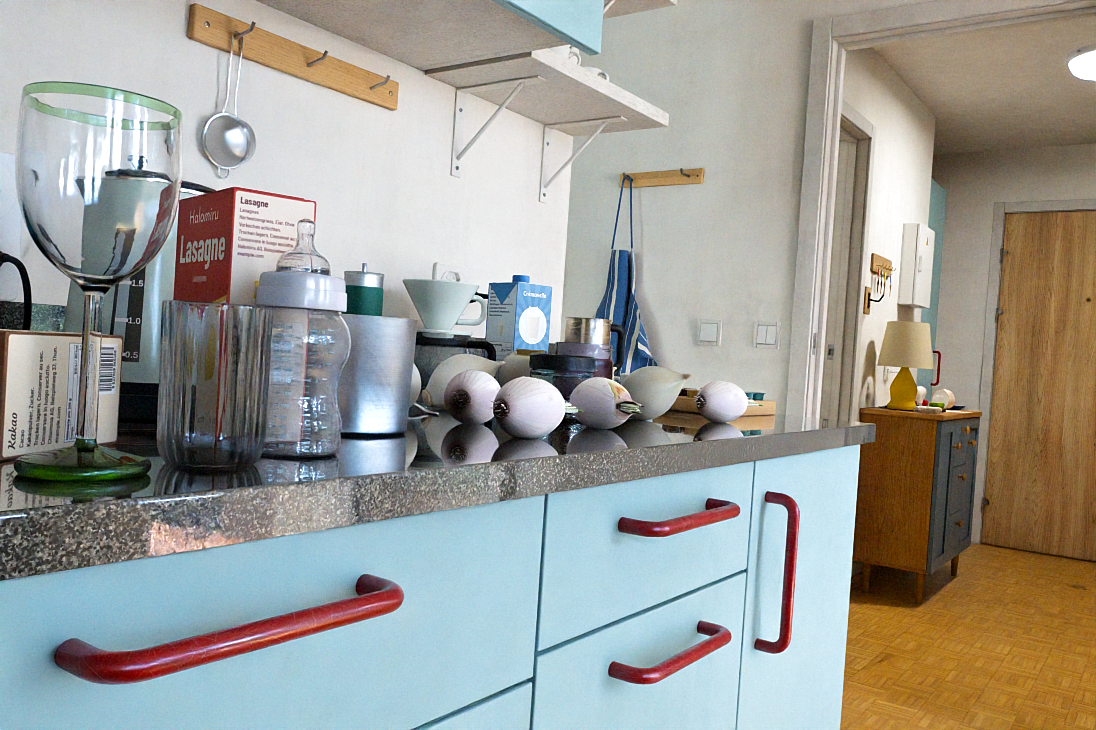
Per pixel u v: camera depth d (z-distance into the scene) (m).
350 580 0.582
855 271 3.923
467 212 1.589
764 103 2.880
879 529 3.989
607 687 0.860
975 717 2.669
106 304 0.798
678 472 0.909
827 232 2.795
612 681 0.867
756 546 1.144
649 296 3.108
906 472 3.928
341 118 1.345
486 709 0.708
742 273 2.910
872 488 4.010
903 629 3.538
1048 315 5.283
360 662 0.594
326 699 0.572
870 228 4.014
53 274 1.020
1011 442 5.380
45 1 0.994
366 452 0.673
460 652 0.678
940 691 2.870
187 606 0.487
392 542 0.611
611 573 0.853
